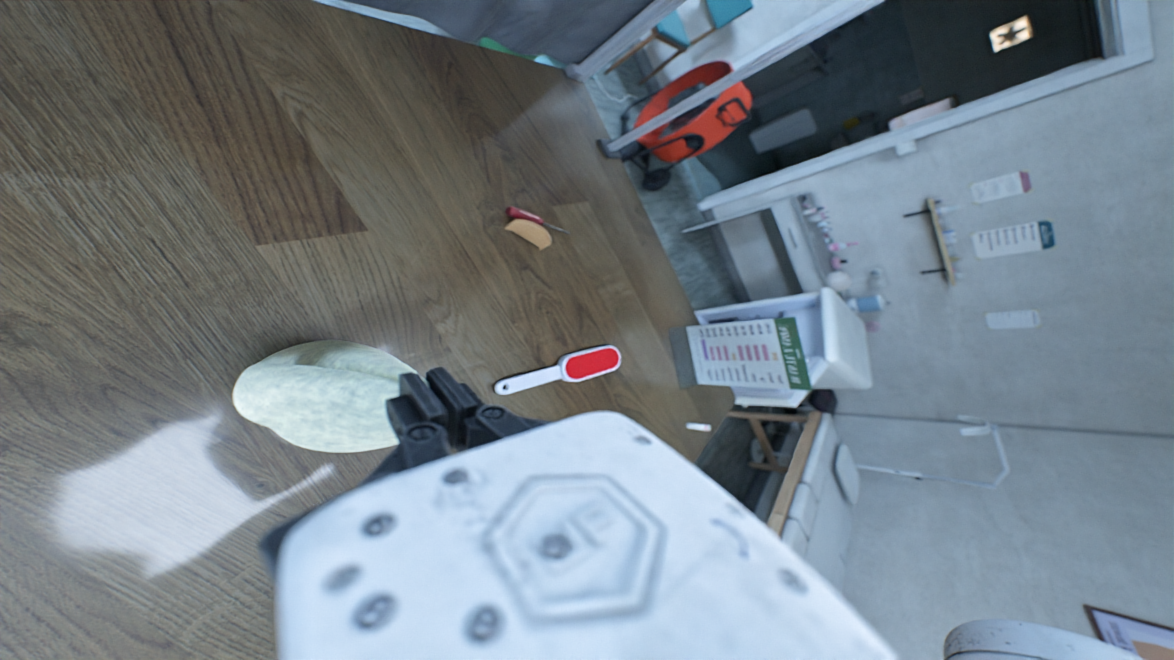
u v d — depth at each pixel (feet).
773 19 7.095
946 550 5.935
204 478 1.115
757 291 9.965
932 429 8.686
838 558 5.631
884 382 9.201
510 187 2.208
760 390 4.652
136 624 0.978
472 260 1.923
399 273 1.646
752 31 7.364
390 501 0.270
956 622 4.988
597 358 2.316
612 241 2.823
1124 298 6.244
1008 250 6.770
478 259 1.949
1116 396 6.889
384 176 1.687
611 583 0.237
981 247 6.961
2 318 0.930
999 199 6.524
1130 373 6.636
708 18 7.673
